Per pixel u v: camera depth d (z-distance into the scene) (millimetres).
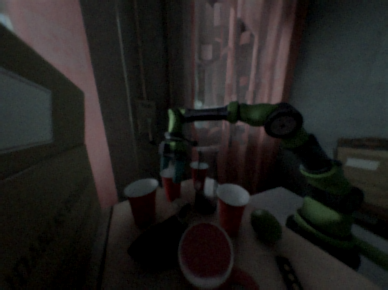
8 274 80
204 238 158
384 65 876
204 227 175
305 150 250
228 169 928
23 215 97
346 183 266
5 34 83
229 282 123
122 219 289
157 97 592
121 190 568
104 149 373
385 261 249
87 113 322
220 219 254
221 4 520
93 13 402
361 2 924
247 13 663
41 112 120
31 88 106
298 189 1435
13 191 91
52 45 257
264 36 866
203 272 121
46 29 248
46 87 128
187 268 124
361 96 976
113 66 462
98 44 424
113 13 433
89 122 328
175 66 621
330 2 1053
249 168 1149
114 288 167
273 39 851
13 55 90
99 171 362
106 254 210
